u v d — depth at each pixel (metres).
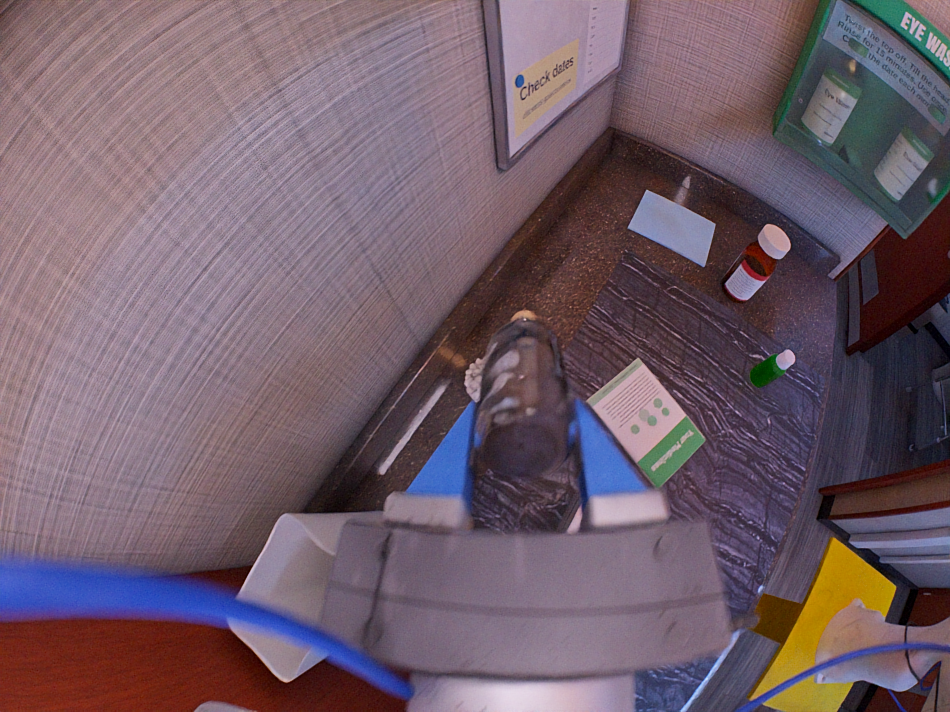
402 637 0.070
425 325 0.420
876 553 0.783
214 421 0.208
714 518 0.371
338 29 0.132
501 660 0.064
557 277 0.531
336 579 0.082
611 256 0.538
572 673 0.059
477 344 0.501
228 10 0.079
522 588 0.078
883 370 1.189
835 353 1.284
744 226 0.544
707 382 0.442
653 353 0.468
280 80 0.127
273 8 0.095
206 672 0.140
